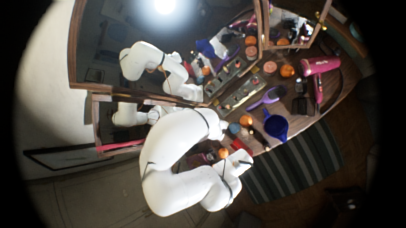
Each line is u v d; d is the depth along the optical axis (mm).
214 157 588
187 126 149
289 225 638
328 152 513
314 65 205
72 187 355
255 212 988
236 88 491
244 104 470
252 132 366
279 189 834
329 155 501
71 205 266
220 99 554
